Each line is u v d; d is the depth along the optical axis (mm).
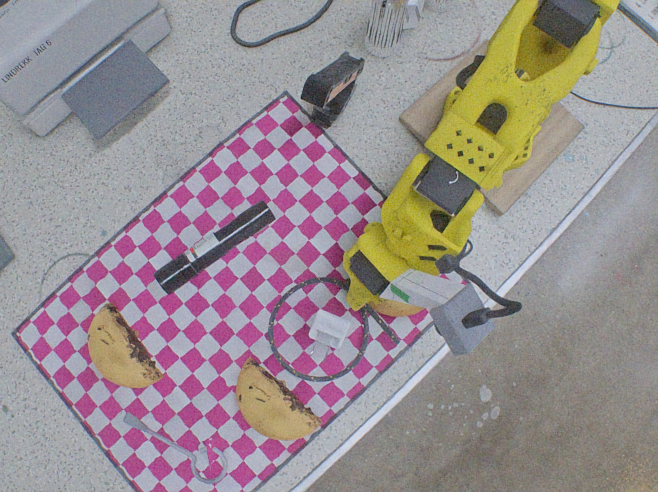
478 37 558
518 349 1364
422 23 561
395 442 1312
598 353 1360
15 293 493
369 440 1313
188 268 470
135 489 451
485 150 294
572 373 1349
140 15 491
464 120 294
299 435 445
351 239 504
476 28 560
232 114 535
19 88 442
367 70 547
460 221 314
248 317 487
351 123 533
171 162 523
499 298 301
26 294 492
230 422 467
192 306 490
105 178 519
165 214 509
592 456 1298
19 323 486
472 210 307
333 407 470
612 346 1364
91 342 453
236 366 478
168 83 543
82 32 450
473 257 502
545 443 1308
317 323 421
